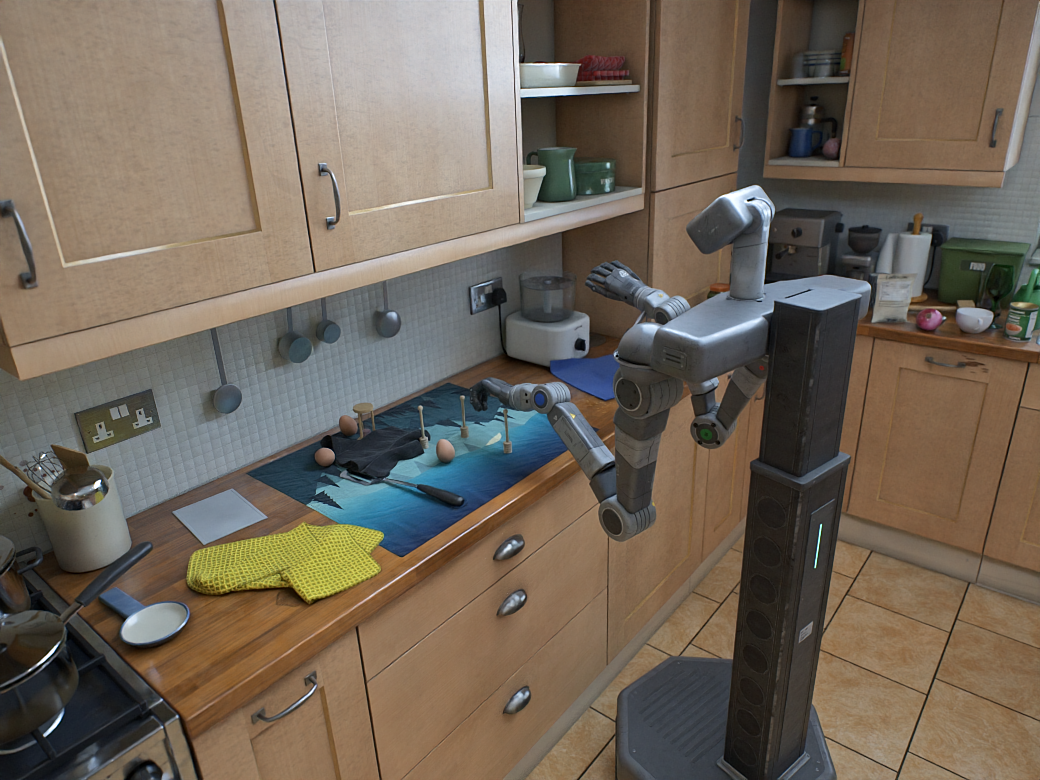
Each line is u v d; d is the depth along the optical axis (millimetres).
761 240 1287
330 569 1285
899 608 2476
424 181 1498
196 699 1028
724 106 2430
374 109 1363
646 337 1255
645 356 1247
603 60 1956
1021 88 2234
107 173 1031
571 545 1759
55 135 972
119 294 1072
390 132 1403
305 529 1399
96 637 1149
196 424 1567
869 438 2610
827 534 1388
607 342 2404
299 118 1238
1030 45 2187
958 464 2452
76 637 1125
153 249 1100
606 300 2422
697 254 2511
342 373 1848
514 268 2296
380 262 1448
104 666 1064
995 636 2336
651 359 1222
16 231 955
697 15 2165
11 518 1323
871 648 2307
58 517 1267
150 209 1087
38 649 951
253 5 1135
